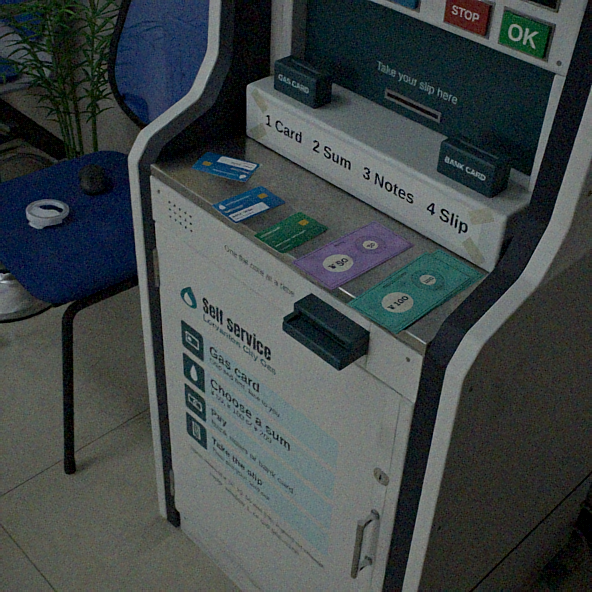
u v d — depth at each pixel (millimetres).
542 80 1031
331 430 1193
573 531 1809
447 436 1015
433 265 1090
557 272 1000
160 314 1431
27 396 2067
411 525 1149
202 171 1246
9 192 1905
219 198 1194
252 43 1286
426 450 1058
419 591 1210
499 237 1046
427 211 1114
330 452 1218
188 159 1272
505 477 1239
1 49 2592
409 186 1119
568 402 1282
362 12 1191
